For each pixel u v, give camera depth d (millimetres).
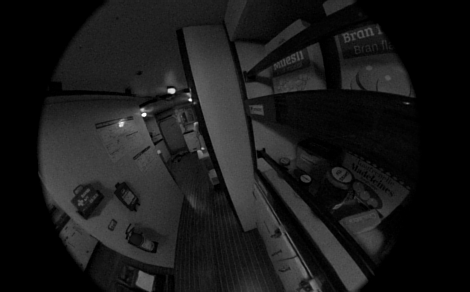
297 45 99
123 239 324
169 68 582
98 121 406
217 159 503
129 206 545
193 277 491
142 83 636
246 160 542
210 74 343
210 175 1905
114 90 451
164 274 455
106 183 412
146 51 280
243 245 838
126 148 749
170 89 1071
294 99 138
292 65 204
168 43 296
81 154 231
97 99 366
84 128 265
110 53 138
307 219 246
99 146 412
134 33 133
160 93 1196
